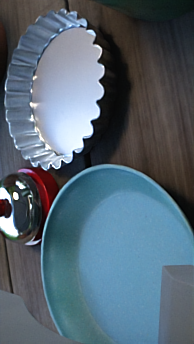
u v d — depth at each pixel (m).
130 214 0.314
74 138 0.358
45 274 0.351
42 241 0.350
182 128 0.287
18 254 0.419
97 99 0.307
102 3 0.272
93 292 0.342
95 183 0.322
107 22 0.331
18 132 0.387
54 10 0.340
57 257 0.353
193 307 0.154
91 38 0.342
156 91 0.301
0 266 0.443
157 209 0.297
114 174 0.306
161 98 0.298
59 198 0.335
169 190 0.296
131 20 0.314
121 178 0.306
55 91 0.373
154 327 0.300
